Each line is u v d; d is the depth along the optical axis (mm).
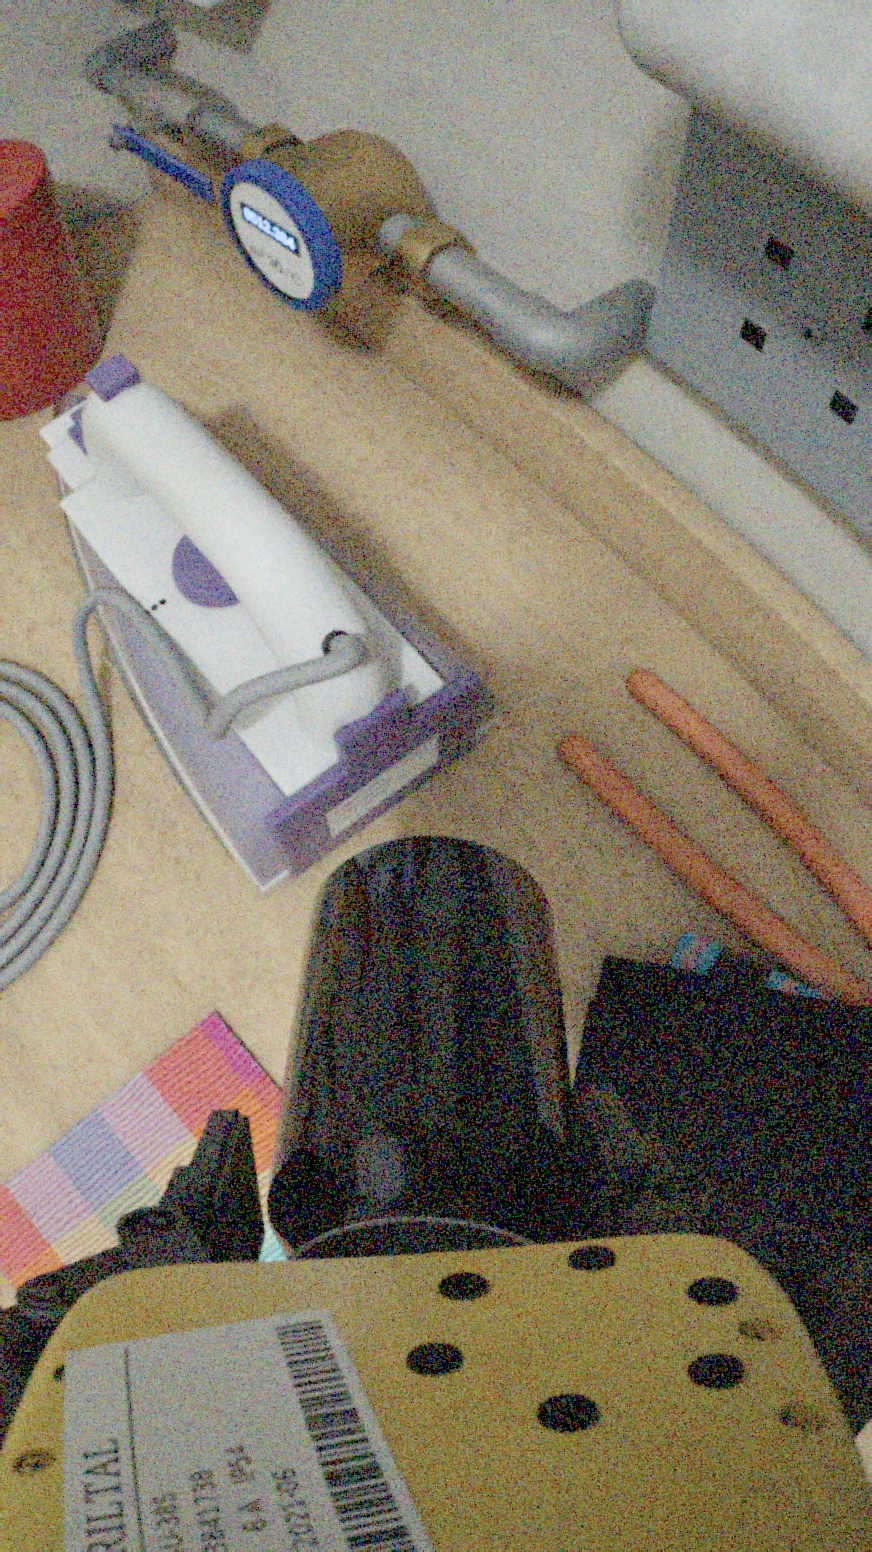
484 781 438
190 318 532
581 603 463
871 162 138
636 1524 78
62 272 453
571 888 422
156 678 434
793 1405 95
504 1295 124
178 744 424
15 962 413
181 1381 108
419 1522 81
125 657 438
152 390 339
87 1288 154
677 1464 87
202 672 373
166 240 557
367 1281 132
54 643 467
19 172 401
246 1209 196
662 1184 169
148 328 531
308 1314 122
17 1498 87
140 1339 118
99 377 334
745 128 159
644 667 452
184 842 434
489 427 480
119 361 336
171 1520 83
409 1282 130
